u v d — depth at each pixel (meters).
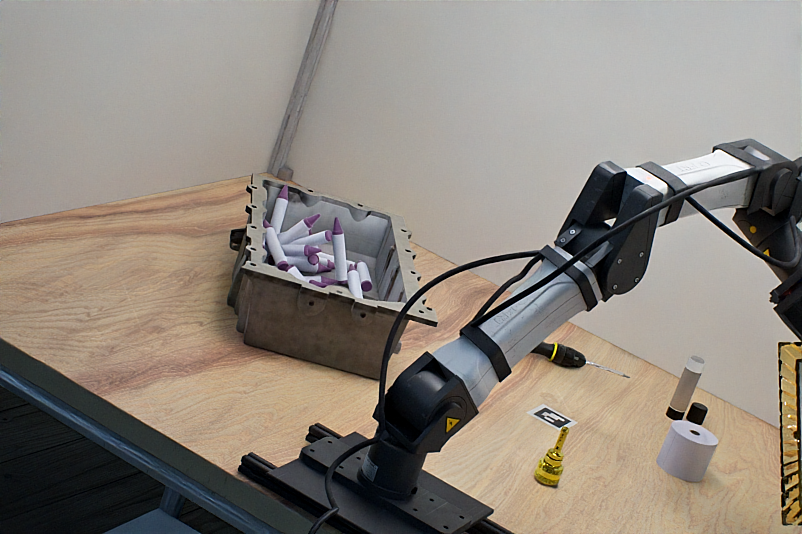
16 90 2.293
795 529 2.320
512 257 1.991
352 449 1.928
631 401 2.554
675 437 2.344
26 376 2.064
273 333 2.278
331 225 2.608
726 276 2.651
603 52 2.687
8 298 2.180
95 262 2.376
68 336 2.136
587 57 2.700
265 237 2.499
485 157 2.807
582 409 2.463
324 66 2.918
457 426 1.930
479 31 2.778
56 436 3.778
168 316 2.290
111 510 3.569
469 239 2.843
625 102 2.683
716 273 2.658
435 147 2.846
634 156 2.690
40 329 2.129
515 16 2.745
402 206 2.891
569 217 2.007
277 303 2.258
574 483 2.225
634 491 2.263
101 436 2.040
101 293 2.288
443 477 2.117
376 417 1.954
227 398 2.122
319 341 2.286
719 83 2.610
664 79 2.648
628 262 1.969
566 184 2.749
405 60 2.847
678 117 2.648
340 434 2.133
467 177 2.827
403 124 2.866
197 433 2.012
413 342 2.487
